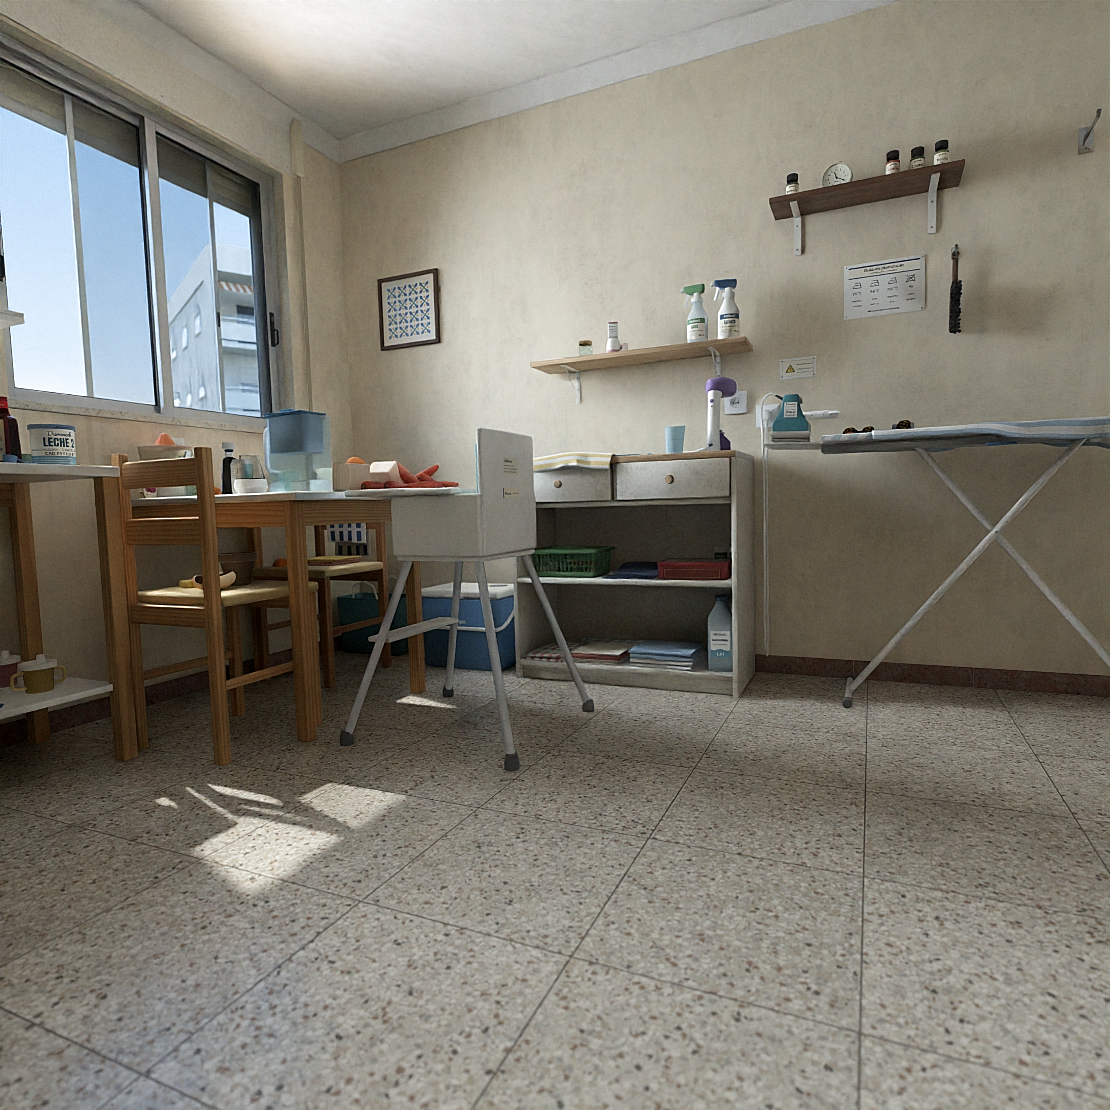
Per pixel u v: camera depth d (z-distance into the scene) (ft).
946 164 7.279
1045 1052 2.770
